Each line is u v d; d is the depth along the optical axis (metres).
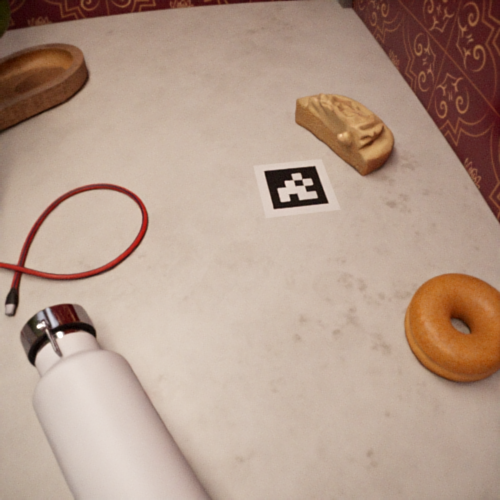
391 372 0.377
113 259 0.443
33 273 0.420
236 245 0.456
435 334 0.355
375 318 0.409
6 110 0.543
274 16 0.754
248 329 0.401
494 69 0.446
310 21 0.746
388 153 0.508
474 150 0.507
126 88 0.618
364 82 0.635
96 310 0.409
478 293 0.378
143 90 0.614
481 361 0.343
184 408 0.357
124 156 0.533
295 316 0.409
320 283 0.431
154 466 0.266
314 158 0.534
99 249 0.450
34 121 0.575
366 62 0.669
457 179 0.519
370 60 0.673
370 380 0.373
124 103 0.596
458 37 0.498
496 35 0.432
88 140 0.550
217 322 0.404
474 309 0.378
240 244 0.457
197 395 0.364
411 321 0.373
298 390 0.368
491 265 0.446
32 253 0.446
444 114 0.558
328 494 0.319
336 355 0.387
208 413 0.355
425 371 0.378
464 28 0.483
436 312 0.366
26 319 0.401
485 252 0.455
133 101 0.599
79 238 0.458
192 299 0.418
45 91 0.564
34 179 0.509
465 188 0.511
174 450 0.287
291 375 0.376
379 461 0.333
